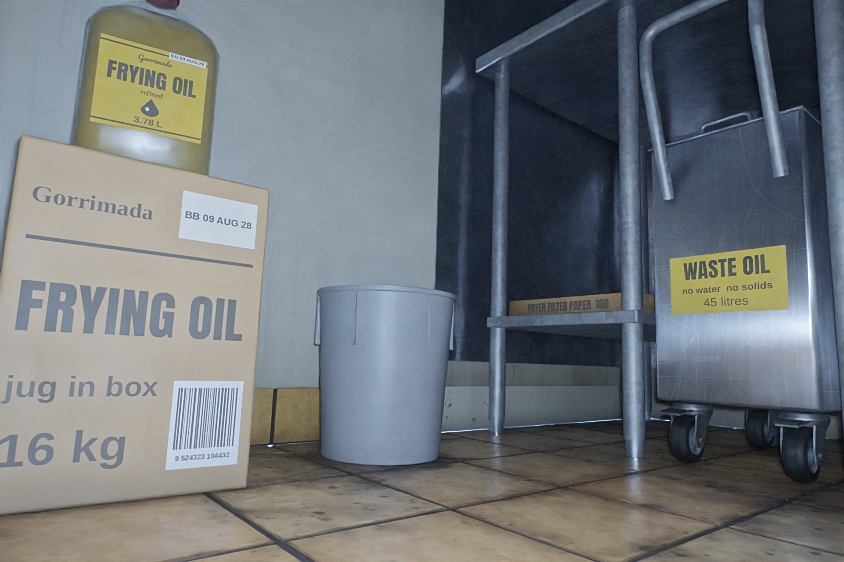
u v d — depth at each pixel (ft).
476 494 2.159
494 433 4.027
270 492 2.071
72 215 1.844
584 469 2.764
